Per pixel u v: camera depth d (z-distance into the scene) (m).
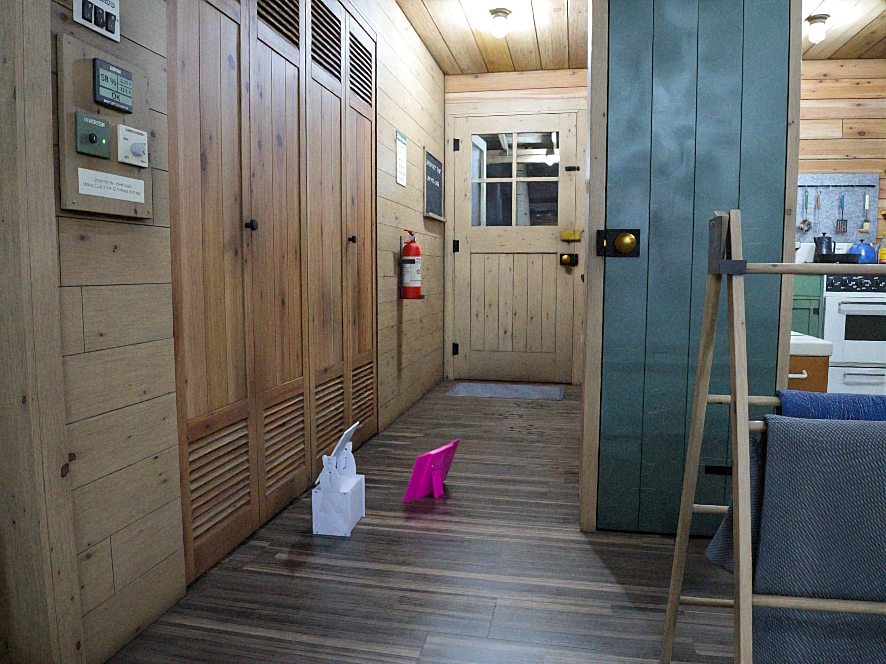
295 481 2.306
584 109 4.533
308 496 2.372
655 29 1.870
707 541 1.970
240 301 1.904
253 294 1.972
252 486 1.988
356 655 1.378
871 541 0.800
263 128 2.014
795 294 3.811
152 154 1.459
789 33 1.800
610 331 1.981
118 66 1.308
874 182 4.193
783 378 1.890
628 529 2.027
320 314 2.521
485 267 4.796
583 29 3.777
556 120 4.580
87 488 1.277
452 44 4.060
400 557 1.867
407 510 2.240
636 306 1.958
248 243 1.933
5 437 1.138
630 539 1.992
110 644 1.342
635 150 1.915
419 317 4.117
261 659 1.356
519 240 4.716
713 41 1.840
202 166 1.685
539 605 1.595
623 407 1.995
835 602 0.780
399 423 3.527
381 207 3.247
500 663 1.351
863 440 0.798
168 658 1.350
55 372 1.176
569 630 1.479
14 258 1.097
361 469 2.704
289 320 2.243
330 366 2.626
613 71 1.906
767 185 1.849
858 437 0.800
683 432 1.965
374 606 1.587
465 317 4.852
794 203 1.838
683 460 1.976
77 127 1.196
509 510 2.243
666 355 1.954
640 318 1.959
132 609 1.415
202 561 1.713
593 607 1.583
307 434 2.407
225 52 1.775
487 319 4.831
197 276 1.678
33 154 1.109
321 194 2.500
